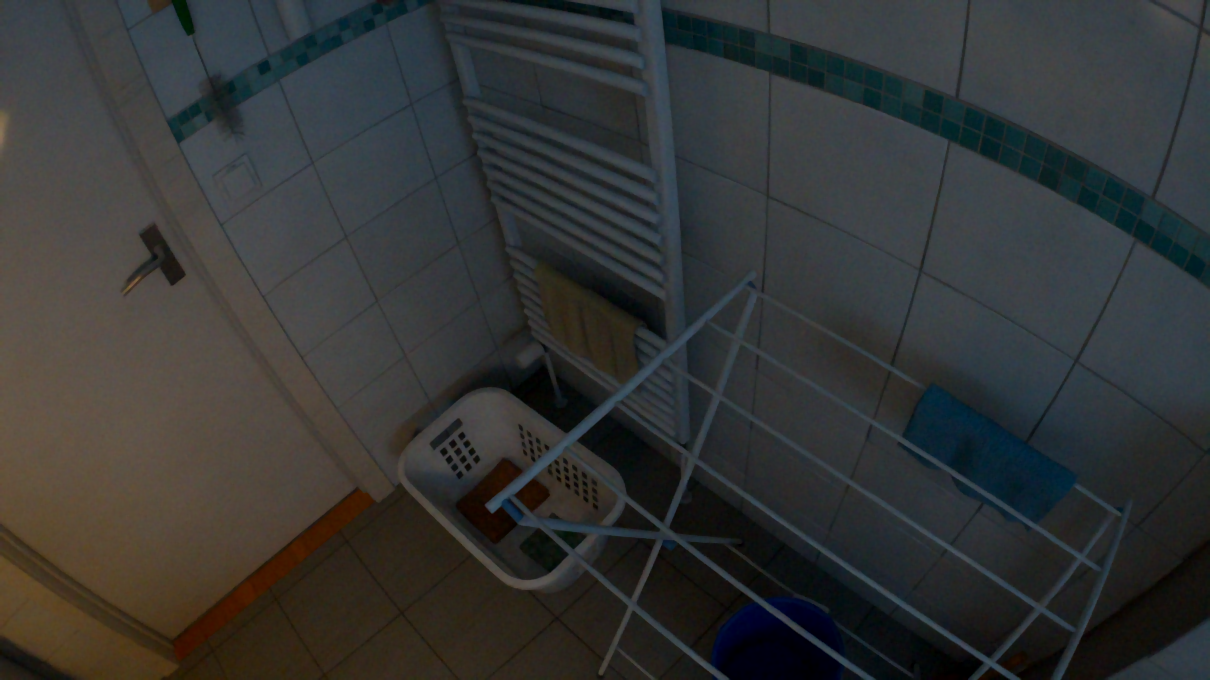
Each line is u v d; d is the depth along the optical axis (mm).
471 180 1522
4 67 646
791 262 952
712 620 1454
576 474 1641
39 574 1008
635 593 1220
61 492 1074
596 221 1143
